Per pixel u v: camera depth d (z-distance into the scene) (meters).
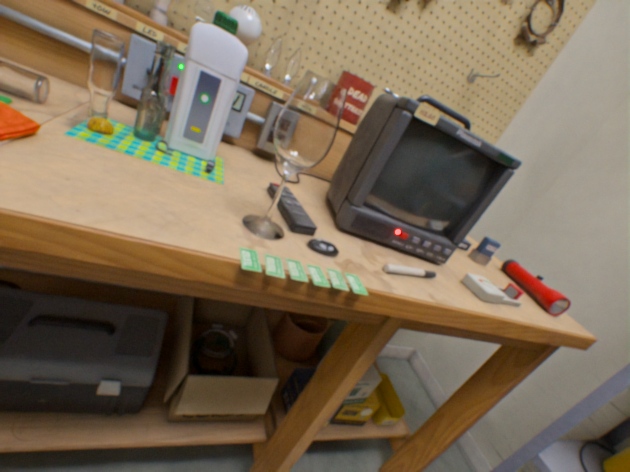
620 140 1.217
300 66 0.858
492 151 0.568
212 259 0.365
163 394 0.866
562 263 1.286
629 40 1.107
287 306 0.501
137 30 0.629
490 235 1.472
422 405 1.597
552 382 1.215
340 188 0.645
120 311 0.819
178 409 0.757
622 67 1.159
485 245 0.848
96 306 0.800
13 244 0.300
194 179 0.520
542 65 1.035
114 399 0.735
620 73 1.171
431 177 0.579
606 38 1.081
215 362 1.015
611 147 1.237
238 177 0.618
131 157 0.486
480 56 0.967
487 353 1.464
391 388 1.183
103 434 0.731
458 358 1.586
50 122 0.467
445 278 0.650
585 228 1.246
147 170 0.473
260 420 0.924
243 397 0.813
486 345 1.477
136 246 0.333
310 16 0.802
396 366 1.768
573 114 1.218
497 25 0.930
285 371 1.114
